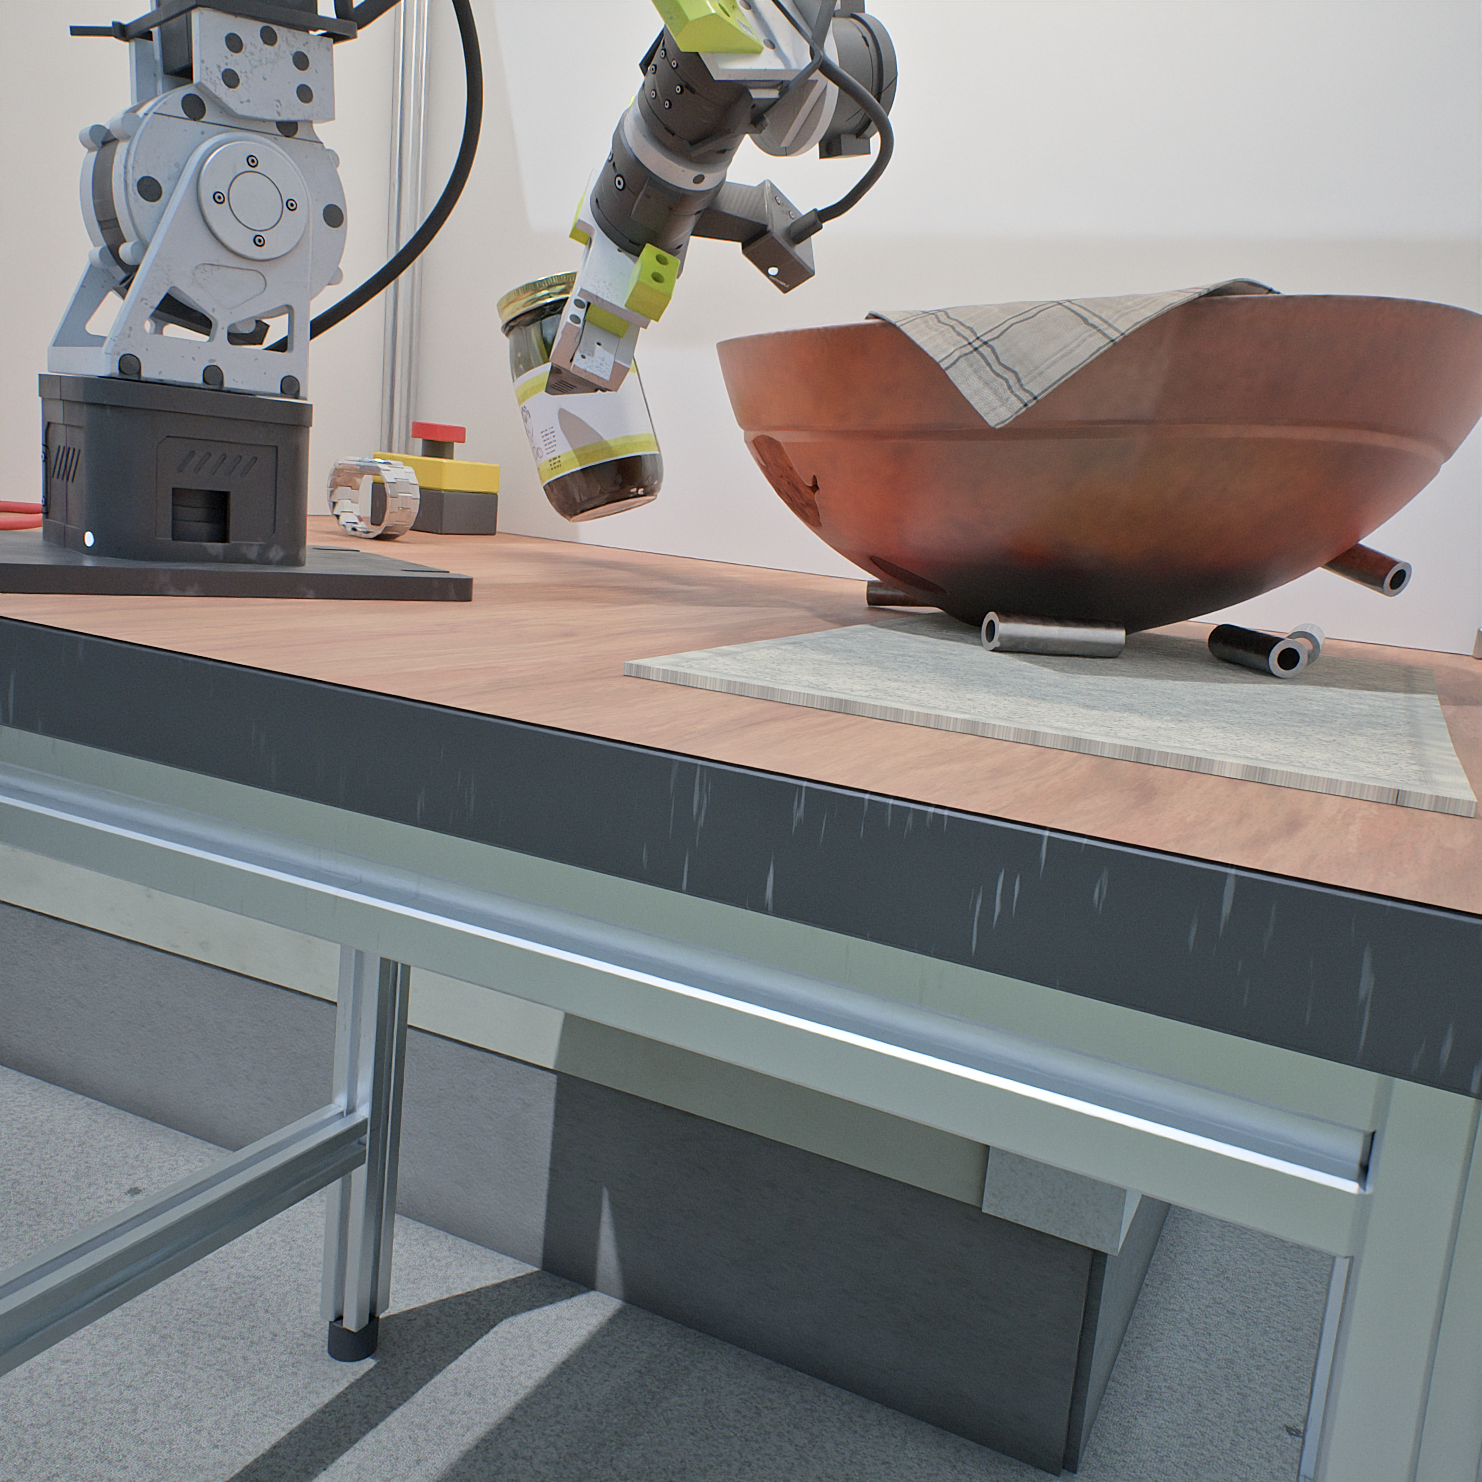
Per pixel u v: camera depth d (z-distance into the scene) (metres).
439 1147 1.442
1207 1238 1.596
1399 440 0.533
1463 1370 0.285
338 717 0.375
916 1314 1.226
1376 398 0.510
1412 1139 0.275
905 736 0.378
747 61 0.663
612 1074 1.333
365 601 0.563
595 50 1.026
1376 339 0.494
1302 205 0.828
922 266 0.935
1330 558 0.606
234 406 0.538
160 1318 1.278
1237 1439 1.260
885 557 0.617
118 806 0.448
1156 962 0.283
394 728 0.367
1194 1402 1.304
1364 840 0.306
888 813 0.305
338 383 1.086
